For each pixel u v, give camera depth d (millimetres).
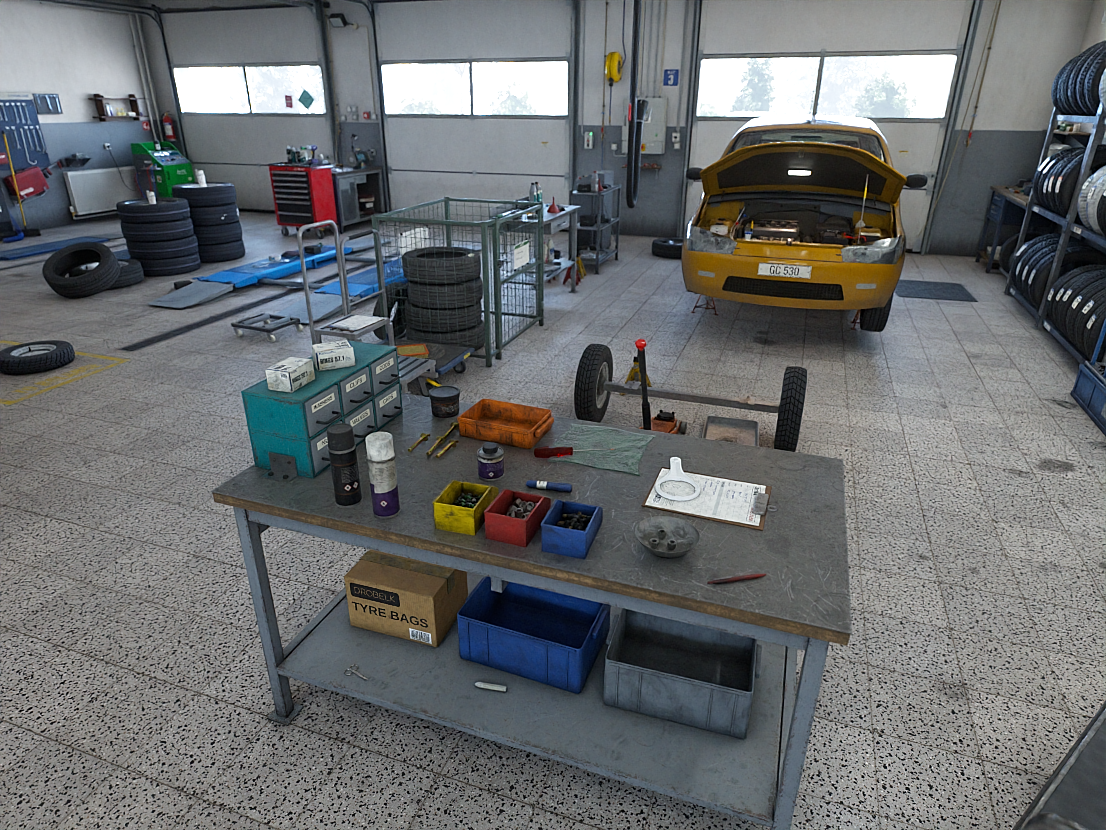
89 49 11011
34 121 10371
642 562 1591
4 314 6442
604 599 1606
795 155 5027
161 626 2617
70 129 10906
